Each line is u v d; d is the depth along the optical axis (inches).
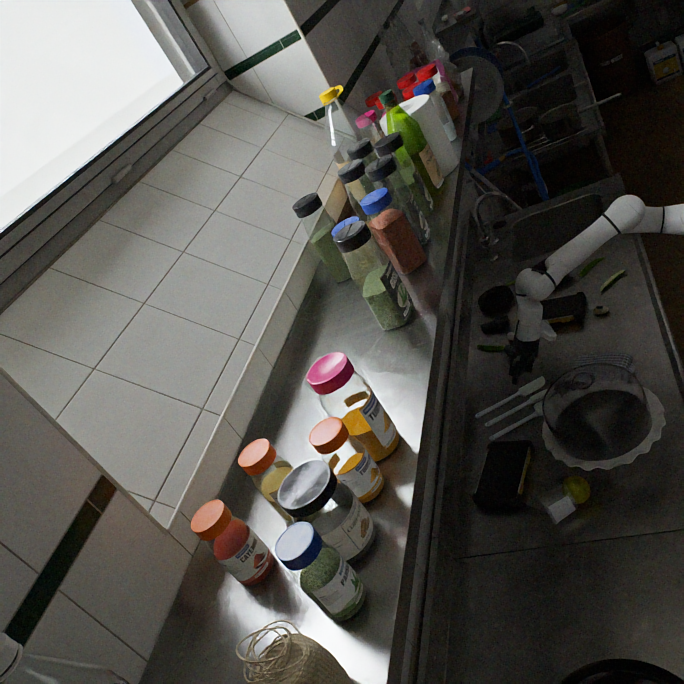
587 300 90.99
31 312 45.64
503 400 83.20
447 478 73.57
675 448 65.48
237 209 63.12
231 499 42.23
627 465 66.75
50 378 42.09
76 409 40.98
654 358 76.30
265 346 51.13
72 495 32.13
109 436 40.29
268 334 52.00
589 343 83.92
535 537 65.58
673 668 50.38
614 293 89.23
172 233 57.19
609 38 214.34
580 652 54.76
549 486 69.59
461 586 65.45
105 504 33.69
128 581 33.61
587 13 208.79
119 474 38.60
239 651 32.75
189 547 38.02
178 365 46.26
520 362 75.74
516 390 83.91
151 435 41.28
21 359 42.47
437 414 81.16
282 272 57.97
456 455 78.37
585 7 209.89
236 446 44.47
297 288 58.37
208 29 78.74
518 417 79.94
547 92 171.24
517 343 74.40
